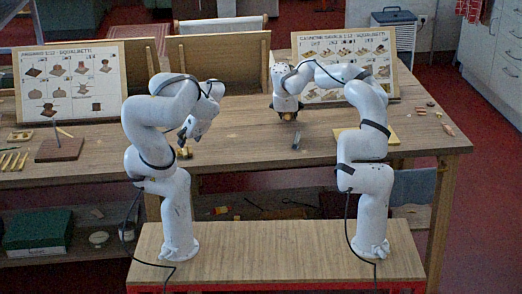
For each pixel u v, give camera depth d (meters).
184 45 2.603
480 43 4.391
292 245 1.952
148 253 1.933
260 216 2.602
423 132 2.356
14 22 6.562
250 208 2.713
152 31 6.140
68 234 2.491
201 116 1.855
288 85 2.183
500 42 4.085
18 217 2.536
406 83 2.794
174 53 2.640
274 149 2.263
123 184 3.550
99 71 2.495
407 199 2.276
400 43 4.794
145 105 1.570
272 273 1.833
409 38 4.782
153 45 2.583
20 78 2.469
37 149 2.308
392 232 2.000
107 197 3.430
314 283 1.818
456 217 3.179
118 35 6.043
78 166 2.185
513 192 3.376
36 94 2.475
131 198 3.415
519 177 3.514
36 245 2.415
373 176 1.763
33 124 2.477
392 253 1.904
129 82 2.775
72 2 5.814
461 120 4.190
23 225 2.484
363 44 2.587
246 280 1.811
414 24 4.737
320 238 1.981
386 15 4.776
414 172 2.217
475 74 4.512
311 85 2.570
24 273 2.863
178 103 1.565
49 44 2.512
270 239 1.982
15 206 3.371
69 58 2.485
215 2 4.774
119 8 6.962
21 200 3.424
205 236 2.005
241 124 2.457
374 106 1.836
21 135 2.407
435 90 4.660
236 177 3.590
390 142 2.265
